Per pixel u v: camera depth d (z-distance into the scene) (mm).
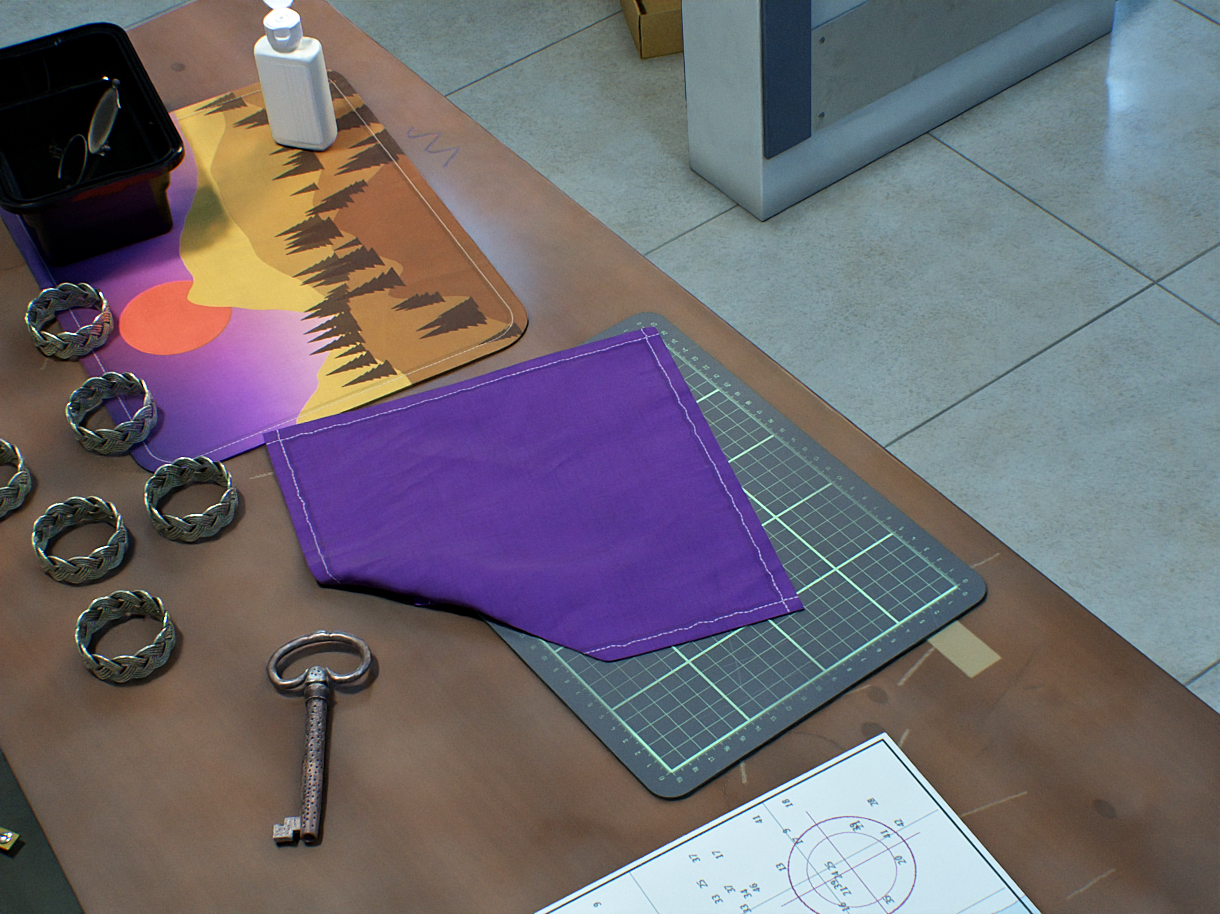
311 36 1586
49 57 1480
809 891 1048
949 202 2827
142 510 1264
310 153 1486
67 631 1203
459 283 1381
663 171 2915
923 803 1079
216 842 1098
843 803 1082
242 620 1200
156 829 1106
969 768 1097
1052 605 1167
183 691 1168
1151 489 2455
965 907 1036
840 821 1075
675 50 3094
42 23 3260
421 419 1296
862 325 2676
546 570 1191
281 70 1444
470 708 1146
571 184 2909
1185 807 1073
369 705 1152
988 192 2835
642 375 1308
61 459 1298
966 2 2825
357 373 1329
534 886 1067
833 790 1088
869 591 1179
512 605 1178
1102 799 1079
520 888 1066
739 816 1081
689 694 1139
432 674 1164
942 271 2735
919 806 1078
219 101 1535
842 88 2770
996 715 1119
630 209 2864
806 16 2648
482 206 1437
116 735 1150
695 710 1131
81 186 1371
